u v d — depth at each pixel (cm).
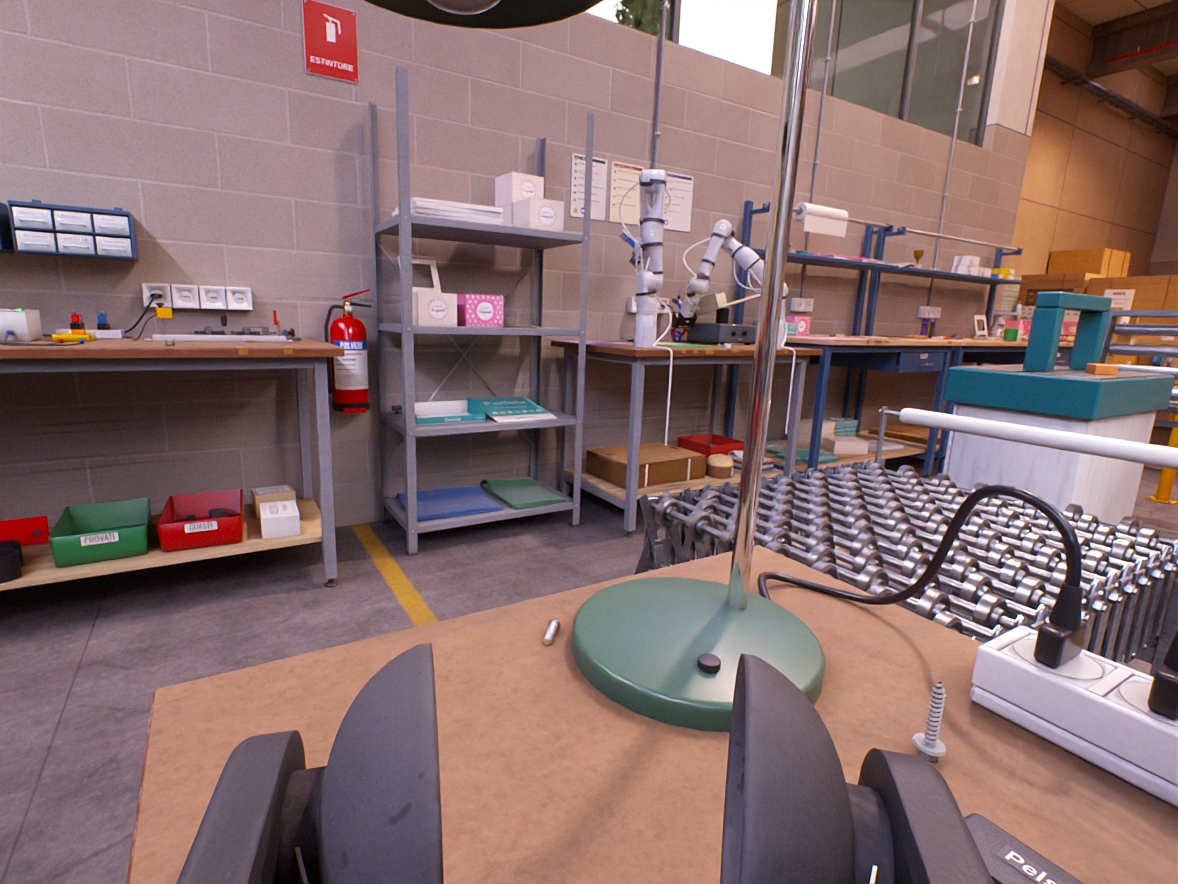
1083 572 74.7
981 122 482.9
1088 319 205.8
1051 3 485.9
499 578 222.9
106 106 202.8
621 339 330.6
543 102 281.6
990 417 195.8
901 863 6.2
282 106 228.7
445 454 290.1
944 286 484.4
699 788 29.2
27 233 187.5
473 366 285.2
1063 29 982.1
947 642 43.5
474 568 230.9
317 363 195.1
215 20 213.4
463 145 266.4
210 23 212.8
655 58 307.9
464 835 26.1
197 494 222.0
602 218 309.4
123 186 209.1
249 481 247.7
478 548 250.7
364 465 270.9
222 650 170.6
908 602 65.8
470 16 32.4
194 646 172.1
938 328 491.6
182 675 158.5
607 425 336.9
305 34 227.8
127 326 217.1
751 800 5.8
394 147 251.9
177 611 191.4
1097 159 1130.0
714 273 356.1
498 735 32.4
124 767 126.6
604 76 295.2
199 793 27.9
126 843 108.9
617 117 303.1
